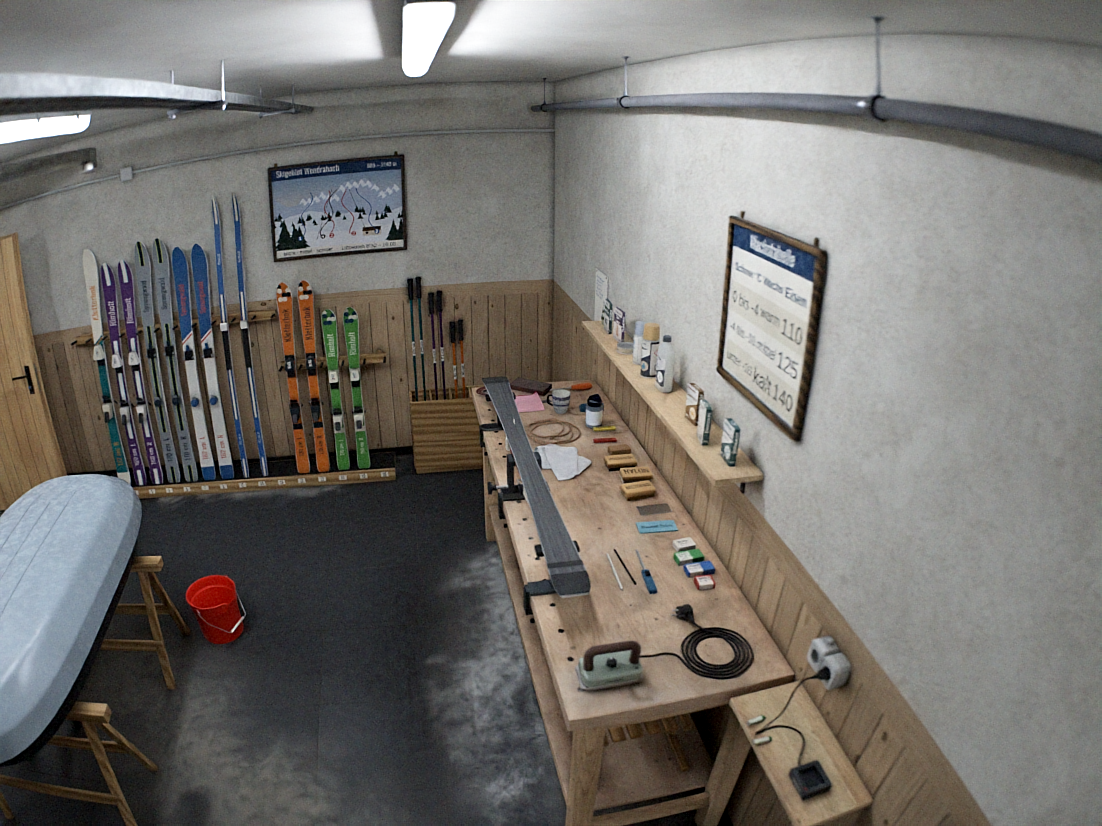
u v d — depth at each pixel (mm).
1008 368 921
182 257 3823
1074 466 778
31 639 1646
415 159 3928
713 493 2248
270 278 4083
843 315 1420
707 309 2167
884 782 1256
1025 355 875
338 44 1660
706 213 2076
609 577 2143
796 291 1591
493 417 3216
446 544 3841
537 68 2868
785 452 1752
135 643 2604
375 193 3967
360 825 2162
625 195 2840
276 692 2756
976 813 922
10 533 2095
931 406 1146
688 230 2236
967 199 952
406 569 3624
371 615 3275
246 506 4152
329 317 4157
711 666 1767
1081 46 566
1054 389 814
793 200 1555
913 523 1221
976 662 1004
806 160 1459
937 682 1116
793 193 1548
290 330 4150
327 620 3224
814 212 1471
